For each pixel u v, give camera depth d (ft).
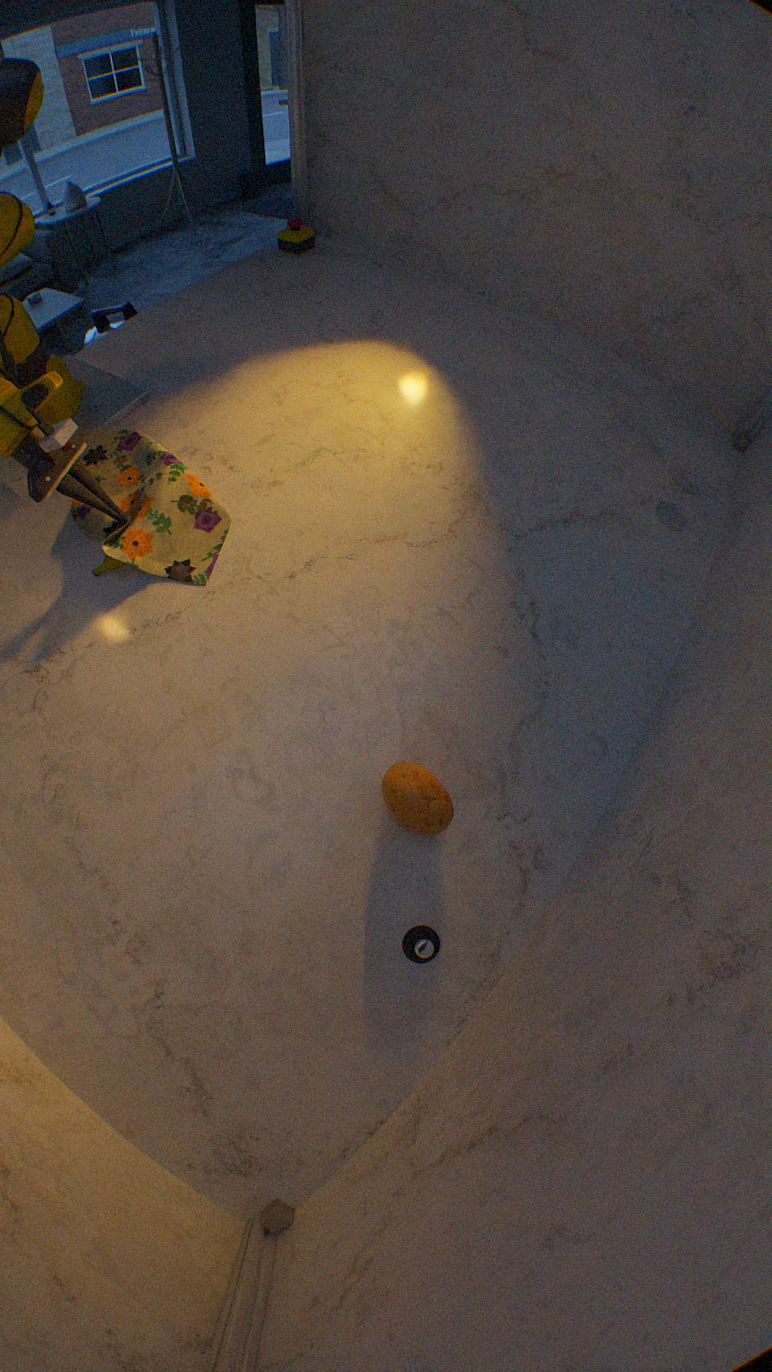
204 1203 1.108
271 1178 1.193
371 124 2.070
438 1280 0.510
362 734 1.760
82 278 8.259
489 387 2.449
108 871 1.567
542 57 1.137
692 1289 0.185
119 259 8.533
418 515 2.104
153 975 1.450
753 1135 0.349
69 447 1.535
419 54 1.422
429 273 2.954
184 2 3.486
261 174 9.862
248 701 1.796
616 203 1.789
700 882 0.909
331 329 2.621
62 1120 1.097
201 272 8.022
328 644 1.880
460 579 1.993
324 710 1.789
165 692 1.801
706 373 2.321
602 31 0.782
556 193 1.953
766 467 1.895
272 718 1.775
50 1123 1.047
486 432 2.311
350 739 1.753
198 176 8.672
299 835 1.634
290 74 1.795
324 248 3.092
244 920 1.530
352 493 2.141
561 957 1.237
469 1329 0.340
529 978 1.305
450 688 1.827
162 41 4.544
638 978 0.877
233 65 6.059
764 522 1.647
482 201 2.272
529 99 1.452
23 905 1.504
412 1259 0.615
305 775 1.706
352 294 2.794
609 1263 0.329
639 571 2.040
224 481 2.160
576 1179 0.549
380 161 2.331
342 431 2.284
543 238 2.280
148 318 2.710
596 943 1.131
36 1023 1.351
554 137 1.616
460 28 1.137
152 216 8.819
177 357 2.523
